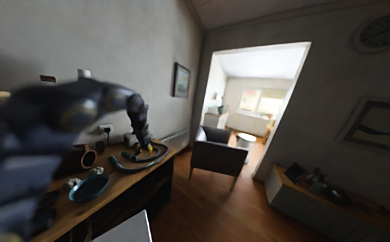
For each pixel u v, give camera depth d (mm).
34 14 317
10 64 307
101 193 347
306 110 958
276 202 947
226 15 1062
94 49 494
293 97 1000
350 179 843
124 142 718
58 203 303
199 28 1276
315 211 778
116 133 722
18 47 311
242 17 1052
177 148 1524
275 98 3103
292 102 1012
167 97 1114
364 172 785
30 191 86
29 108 79
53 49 381
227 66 2641
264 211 958
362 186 801
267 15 968
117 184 412
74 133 110
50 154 97
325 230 753
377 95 685
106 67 563
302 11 829
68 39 408
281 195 912
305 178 918
